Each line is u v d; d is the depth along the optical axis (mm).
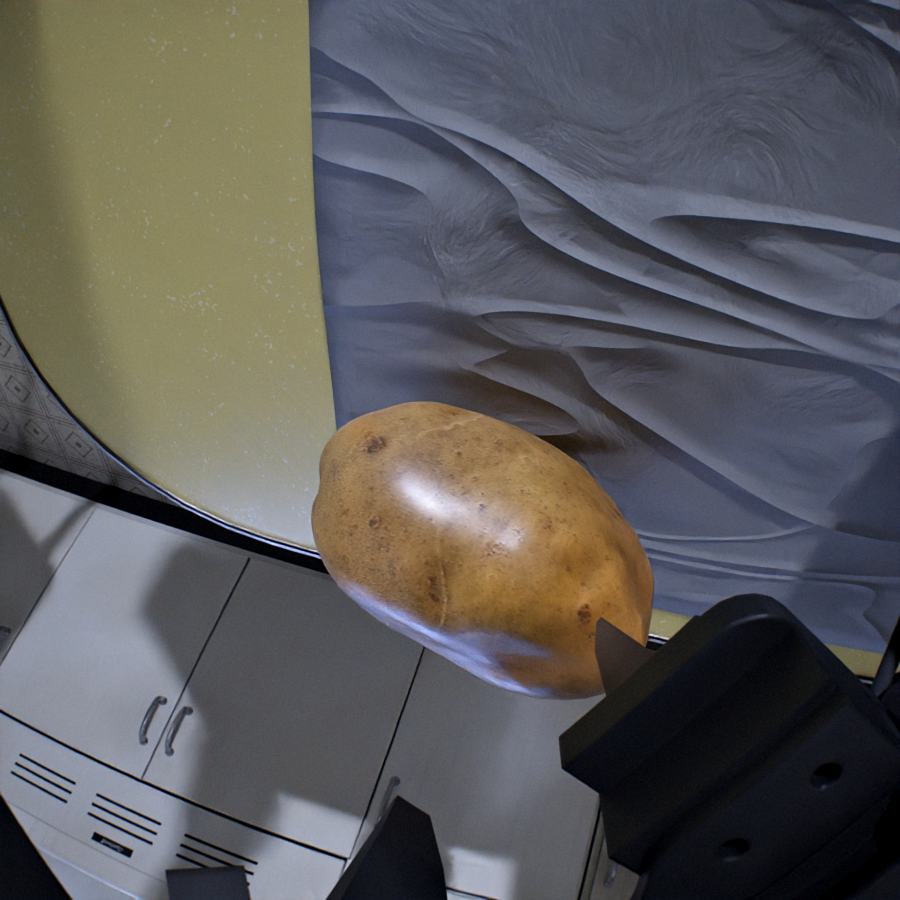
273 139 207
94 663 1464
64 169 231
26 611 1528
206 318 266
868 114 155
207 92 199
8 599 1543
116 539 1682
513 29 167
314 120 198
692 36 156
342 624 1577
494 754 1399
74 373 311
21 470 1909
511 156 192
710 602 303
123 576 1616
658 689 77
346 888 141
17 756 1298
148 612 1560
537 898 1205
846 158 165
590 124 180
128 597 1581
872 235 176
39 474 1904
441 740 1414
